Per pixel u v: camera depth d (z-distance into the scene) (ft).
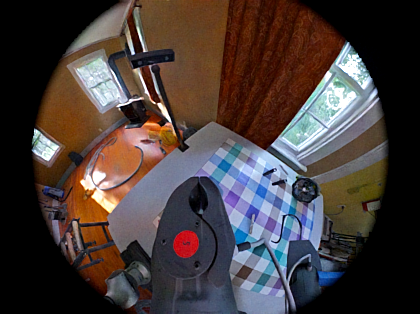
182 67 1.945
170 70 2.264
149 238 0.683
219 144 1.655
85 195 2.039
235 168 1.367
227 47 0.900
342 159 0.708
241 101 1.725
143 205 0.918
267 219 0.907
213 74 1.698
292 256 0.238
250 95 1.343
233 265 0.569
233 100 1.578
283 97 1.063
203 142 1.658
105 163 3.667
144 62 0.328
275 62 0.737
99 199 2.374
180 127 5.487
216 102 2.375
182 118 4.522
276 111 1.345
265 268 0.486
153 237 0.703
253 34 0.487
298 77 0.670
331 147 0.848
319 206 0.894
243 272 0.496
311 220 0.774
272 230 0.809
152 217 0.852
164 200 1.008
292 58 0.459
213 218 0.180
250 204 1.046
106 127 4.900
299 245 0.280
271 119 1.535
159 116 6.833
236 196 1.111
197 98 2.712
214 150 1.561
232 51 0.945
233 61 1.076
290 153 1.859
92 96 2.476
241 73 1.071
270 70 0.884
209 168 1.343
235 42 0.774
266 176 1.308
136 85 5.249
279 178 1.289
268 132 1.778
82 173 2.768
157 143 4.919
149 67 2.560
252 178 1.279
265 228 0.837
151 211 0.894
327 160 1.053
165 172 1.247
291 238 0.682
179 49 1.427
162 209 0.936
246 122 2.009
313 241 0.533
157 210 0.917
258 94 1.324
